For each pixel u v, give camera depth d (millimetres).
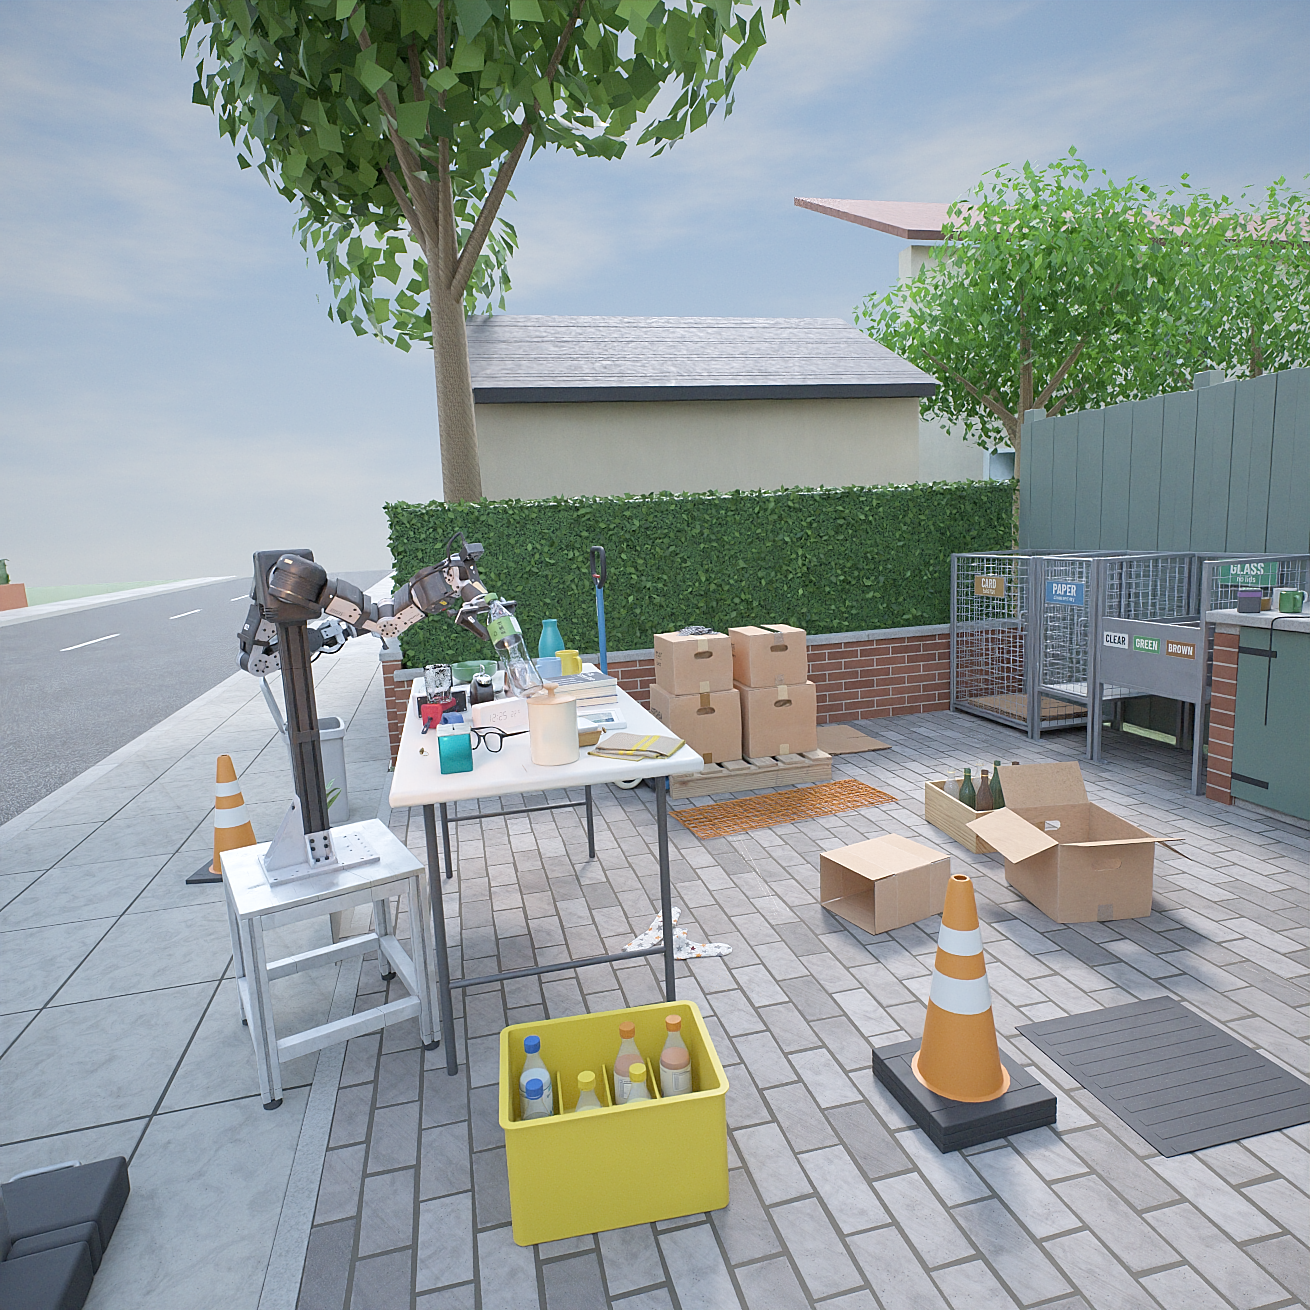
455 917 2831
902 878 2585
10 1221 1530
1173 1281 1393
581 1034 1789
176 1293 1463
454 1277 1462
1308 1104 1776
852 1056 2000
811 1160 1683
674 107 4765
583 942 2612
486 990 2368
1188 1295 1368
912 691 5343
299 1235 1565
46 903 3119
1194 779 3642
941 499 5382
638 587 4984
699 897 2887
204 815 4043
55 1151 1823
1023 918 2630
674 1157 1540
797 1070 1961
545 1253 1501
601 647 4037
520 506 4727
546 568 4838
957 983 1754
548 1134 1489
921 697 5365
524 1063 1776
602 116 5987
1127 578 4607
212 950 2687
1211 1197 1555
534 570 4802
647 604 5004
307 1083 2004
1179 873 2901
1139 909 2592
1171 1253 1444
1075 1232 1494
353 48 5009
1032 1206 1551
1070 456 4980
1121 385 9598
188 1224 1608
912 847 2767
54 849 3687
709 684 4021
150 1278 1496
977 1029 1752
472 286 8134
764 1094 1885
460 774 1853
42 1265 1432
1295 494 3704
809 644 5114
